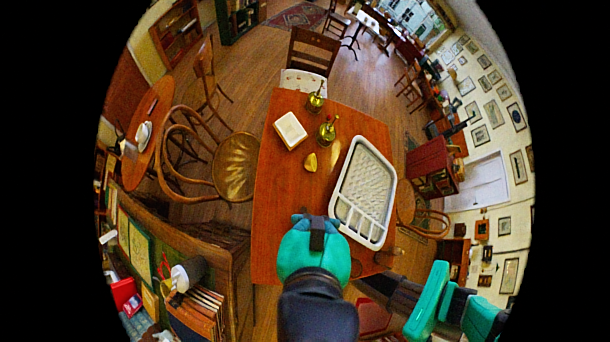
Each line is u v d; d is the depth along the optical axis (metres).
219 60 1.178
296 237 0.145
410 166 1.691
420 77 2.993
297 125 0.501
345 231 0.454
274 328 0.965
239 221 1.060
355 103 1.660
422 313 0.232
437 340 0.874
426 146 1.417
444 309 0.203
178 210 0.850
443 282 0.244
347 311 0.064
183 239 0.314
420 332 0.191
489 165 0.885
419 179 1.542
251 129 1.207
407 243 1.595
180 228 0.403
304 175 0.522
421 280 1.641
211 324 0.190
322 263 0.112
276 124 0.468
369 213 0.517
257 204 0.456
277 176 0.492
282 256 0.132
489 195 0.858
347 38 2.045
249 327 0.634
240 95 1.216
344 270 0.124
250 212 1.103
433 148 1.276
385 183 0.570
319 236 0.120
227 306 0.329
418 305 0.269
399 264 1.500
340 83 1.650
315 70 0.958
